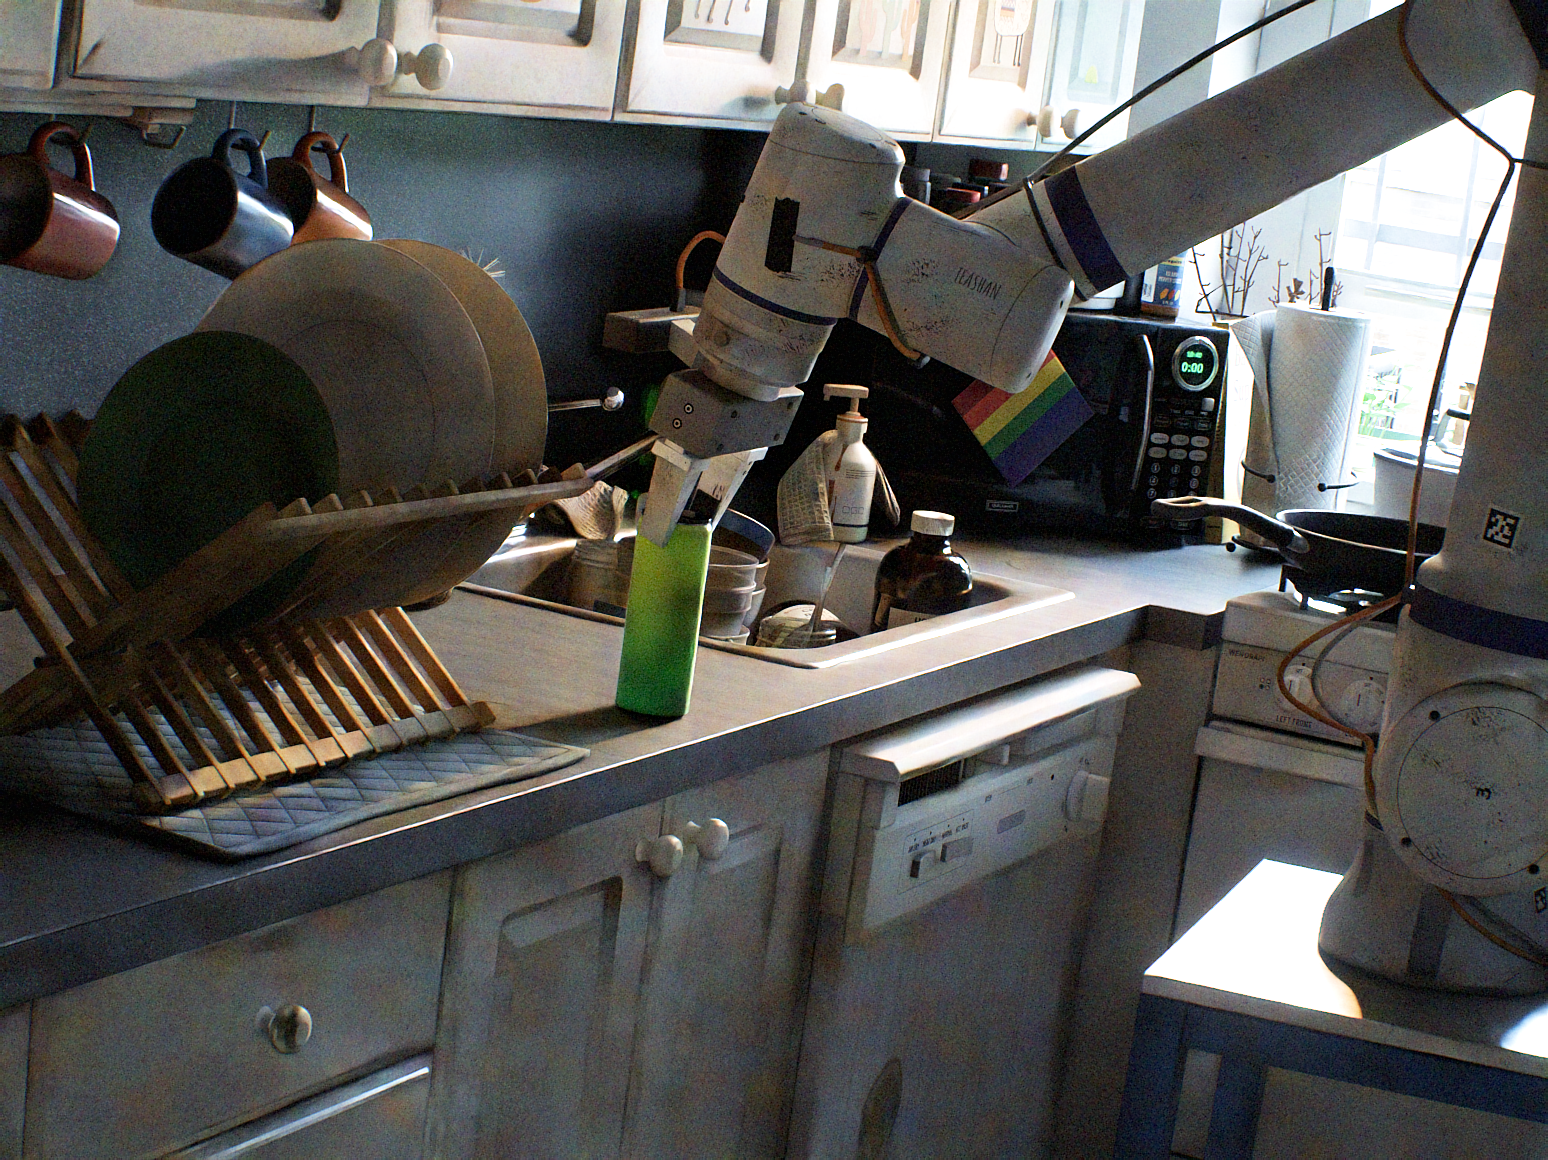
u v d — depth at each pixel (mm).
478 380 2153
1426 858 2246
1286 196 2421
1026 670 2999
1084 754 3143
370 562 2153
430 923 2118
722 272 2358
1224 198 2407
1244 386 3810
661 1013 2466
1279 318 3688
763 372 2359
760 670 2682
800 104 2346
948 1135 3050
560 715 2410
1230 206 2413
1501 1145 3209
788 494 3387
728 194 3660
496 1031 2238
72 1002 1766
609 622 2791
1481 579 2243
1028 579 3338
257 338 2075
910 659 2818
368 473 2197
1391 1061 2320
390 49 2355
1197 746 3273
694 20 2841
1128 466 3624
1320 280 3989
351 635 2237
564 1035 2324
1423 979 2422
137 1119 1844
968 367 2331
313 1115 2030
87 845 1880
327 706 2308
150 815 1946
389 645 2264
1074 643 3106
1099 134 3801
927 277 2306
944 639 2935
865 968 2777
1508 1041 2308
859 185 2314
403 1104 2128
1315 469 3668
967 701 2969
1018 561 3449
